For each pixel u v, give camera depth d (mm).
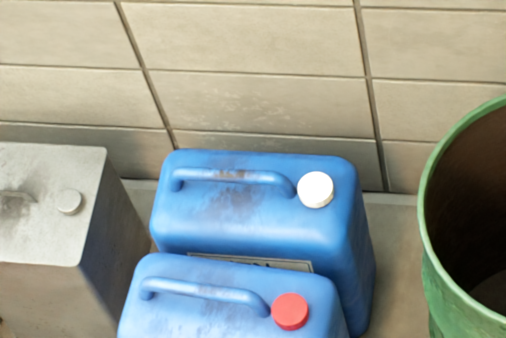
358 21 2146
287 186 2154
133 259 2537
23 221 2310
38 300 2404
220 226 2182
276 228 2160
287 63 2275
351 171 2201
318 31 2180
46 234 2289
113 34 2283
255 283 2112
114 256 2426
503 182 2189
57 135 2624
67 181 2338
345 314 2356
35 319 2488
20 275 2317
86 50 2340
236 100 2406
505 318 1796
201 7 2175
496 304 2432
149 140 2581
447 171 2034
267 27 2193
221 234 2181
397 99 2315
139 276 2161
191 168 2176
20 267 2287
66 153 2369
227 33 2227
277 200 2183
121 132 2572
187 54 2301
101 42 2311
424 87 2269
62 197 2301
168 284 2073
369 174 2559
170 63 2335
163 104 2459
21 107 2552
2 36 2345
